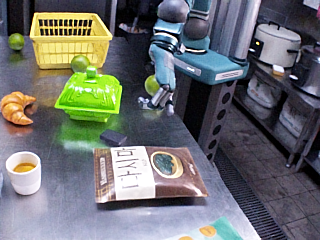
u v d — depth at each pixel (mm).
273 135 2289
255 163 2142
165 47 636
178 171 582
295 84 2104
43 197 522
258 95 2677
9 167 503
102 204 533
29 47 1192
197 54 1184
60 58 1110
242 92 2889
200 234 453
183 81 1479
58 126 726
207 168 671
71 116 761
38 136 678
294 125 2260
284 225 1633
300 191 1922
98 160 605
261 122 2429
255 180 1971
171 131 784
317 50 1980
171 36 637
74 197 536
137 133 753
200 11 1084
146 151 624
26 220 469
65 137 692
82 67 968
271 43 2382
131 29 3027
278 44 2357
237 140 2384
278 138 2232
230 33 1188
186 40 1220
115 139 694
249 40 1134
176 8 637
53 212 496
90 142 691
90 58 1150
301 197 1869
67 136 697
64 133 705
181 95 1516
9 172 484
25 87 879
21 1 2238
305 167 2181
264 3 3118
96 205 529
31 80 925
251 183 1938
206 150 1492
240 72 1196
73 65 966
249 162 2143
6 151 612
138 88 983
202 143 1475
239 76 1209
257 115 2500
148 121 811
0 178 508
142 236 485
